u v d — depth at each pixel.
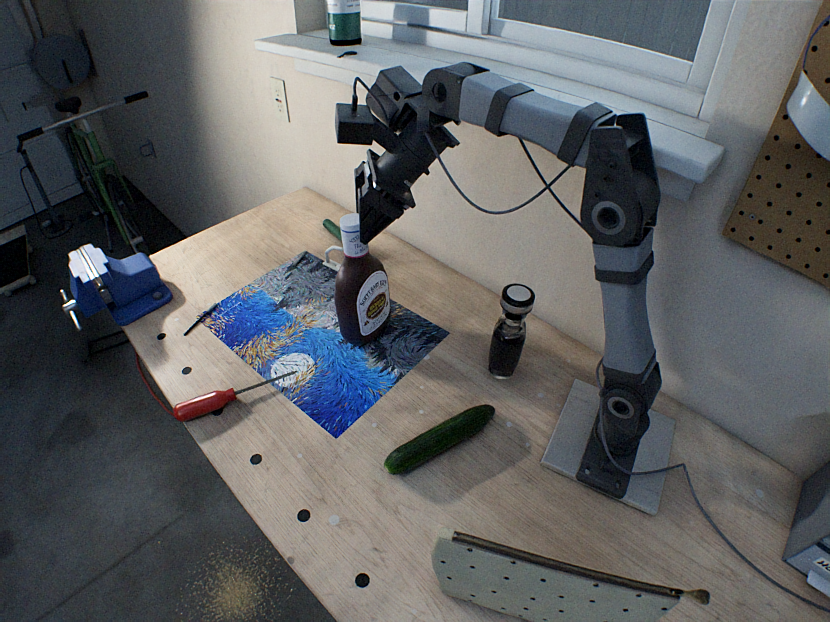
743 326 0.575
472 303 0.891
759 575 0.495
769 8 0.372
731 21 0.460
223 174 1.678
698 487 0.598
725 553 0.522
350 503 0.587
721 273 0.565
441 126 0.580
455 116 0.513
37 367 1.828
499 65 0.705
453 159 0.818
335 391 0.726
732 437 0.659
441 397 0.722
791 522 0.545
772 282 0.517
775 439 0.610
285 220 1.114
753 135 0.452
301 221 1.110
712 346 0.627
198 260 0.987
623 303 0.488
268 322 0.841
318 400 0.712
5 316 2.076
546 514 0.577
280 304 0.879
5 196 2.651
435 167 0.861
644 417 0.587
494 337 0.698
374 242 1.044
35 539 1.260
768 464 0.619
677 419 0.688
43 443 1.541
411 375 0.754
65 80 2.364
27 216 2.837
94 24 2.075
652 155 0.436
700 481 0.605
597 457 0.617
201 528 1.361
